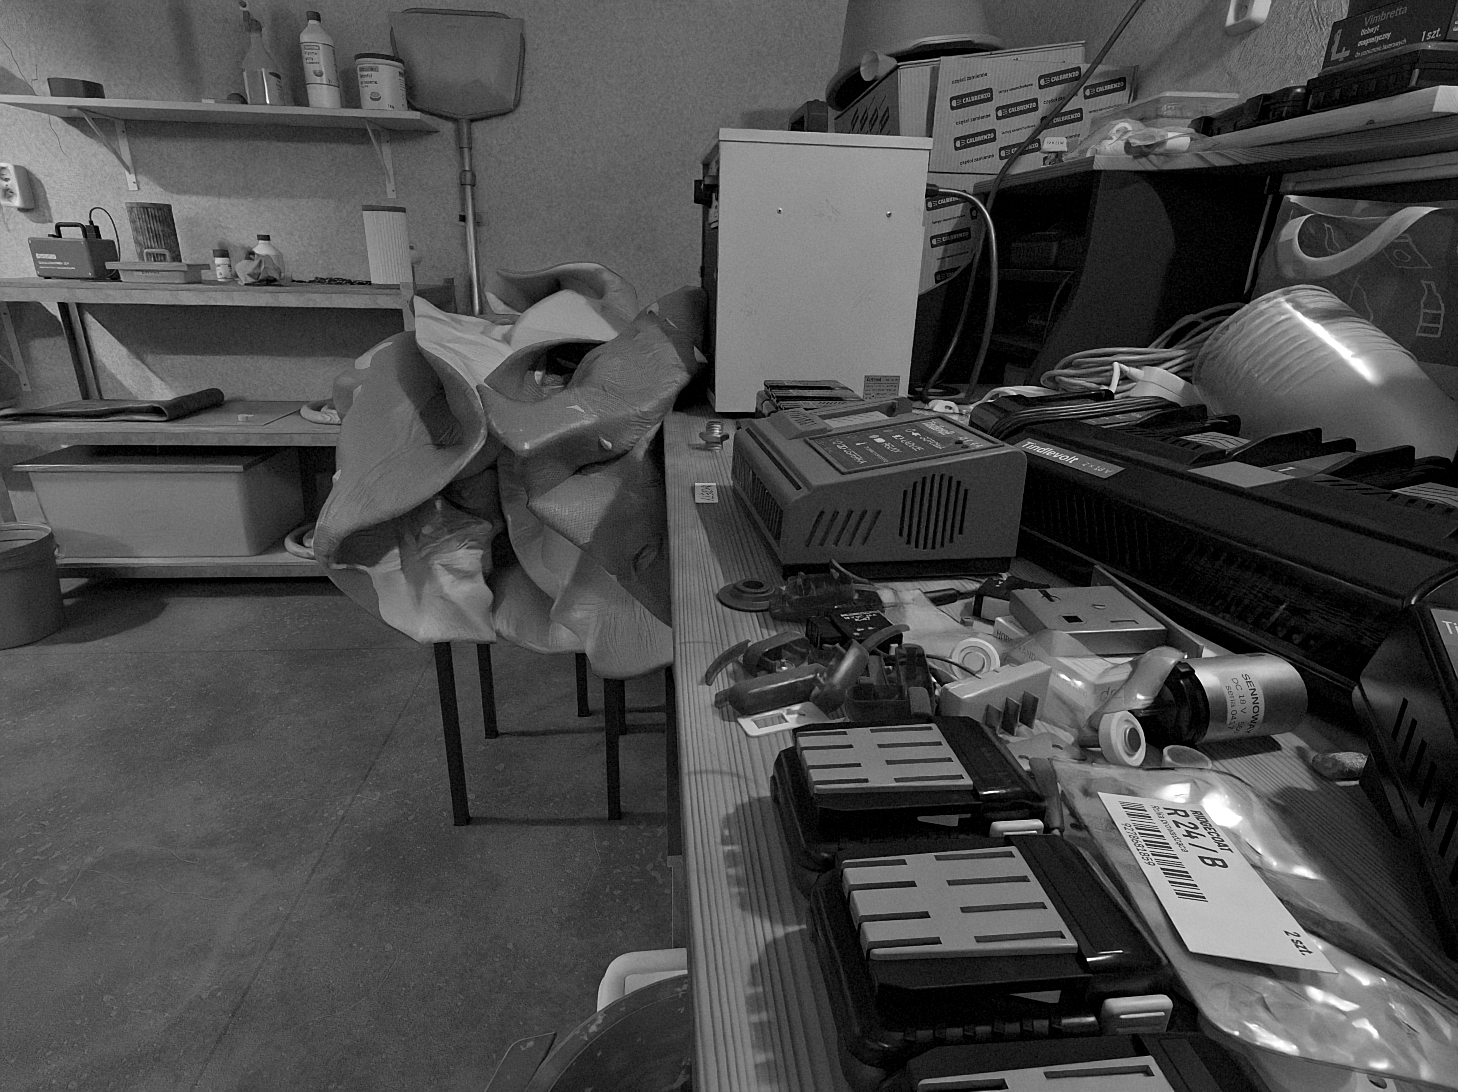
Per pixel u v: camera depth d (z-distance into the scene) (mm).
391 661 1941
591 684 1860
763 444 624
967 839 241
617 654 1151
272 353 2445
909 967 197
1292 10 1015
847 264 1004
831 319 1025
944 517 545
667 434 964
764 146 945
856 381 1058
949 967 197
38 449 2486
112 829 1361
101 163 2232
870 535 516
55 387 2427
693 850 288
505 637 1159
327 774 1517
